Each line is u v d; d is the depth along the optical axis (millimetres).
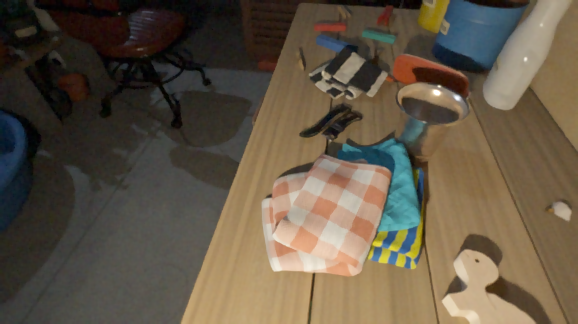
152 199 1341
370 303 291
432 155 425
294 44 673
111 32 1288
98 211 1297
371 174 356
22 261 1140
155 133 1652
